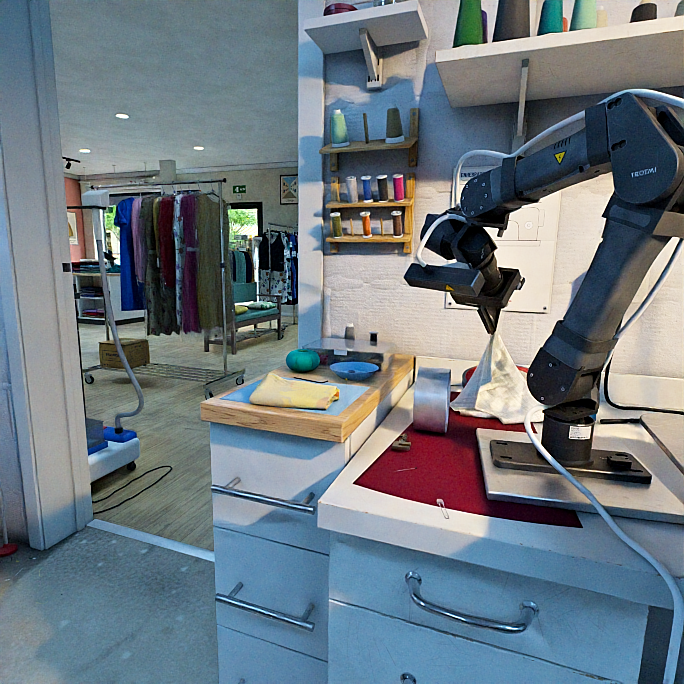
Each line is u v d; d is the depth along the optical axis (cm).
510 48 69.3
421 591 53.0
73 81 479.8
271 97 516.1
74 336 171.1
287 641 72.2
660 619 94.3
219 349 549.9
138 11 342.2
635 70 74.8
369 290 108.3
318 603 69.0
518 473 57.3
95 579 151.6
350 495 53.4
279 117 586.8
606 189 88.3
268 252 629.0
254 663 75.4
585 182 89.4
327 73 103.6
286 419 63.5
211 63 430.0
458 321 102.1
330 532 56.1
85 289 745.2
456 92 85.7
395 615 54.7
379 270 106.6
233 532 72.6
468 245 68.9
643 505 50.1
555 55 70.0
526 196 61.3
